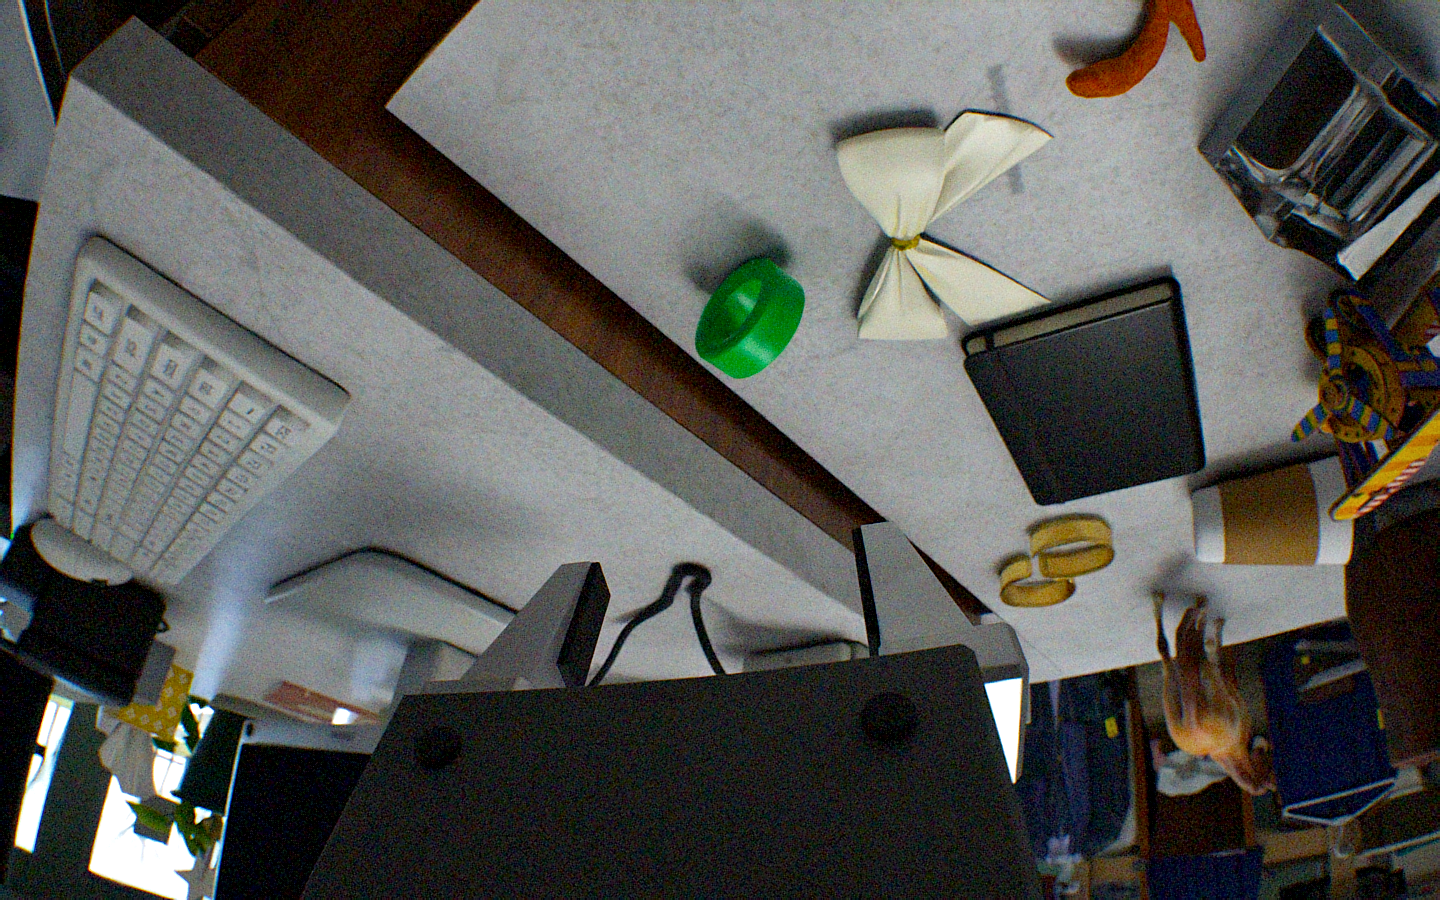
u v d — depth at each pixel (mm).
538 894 65
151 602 668
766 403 399
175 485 371
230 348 270
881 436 411
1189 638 473
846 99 247
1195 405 334
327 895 66
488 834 72
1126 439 361
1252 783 508
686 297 340
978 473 430
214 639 807
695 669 575
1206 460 391
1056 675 723
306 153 245
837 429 411
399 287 264
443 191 293
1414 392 236
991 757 70
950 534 495
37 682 749
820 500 450
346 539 452
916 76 236
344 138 260
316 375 298
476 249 299
